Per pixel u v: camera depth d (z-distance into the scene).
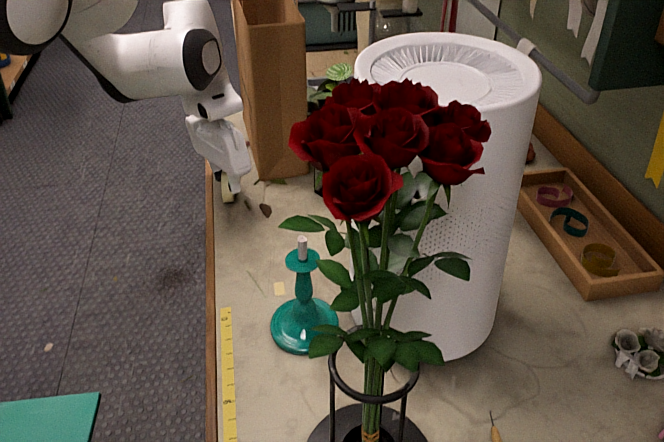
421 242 0.698
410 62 0.763
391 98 0.478
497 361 0.827
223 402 0.768
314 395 0.778
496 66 0.735
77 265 2.338
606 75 0.713
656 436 0.737
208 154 1.092
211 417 0.750
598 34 0.788
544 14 1.273
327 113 0.440
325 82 1.297
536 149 1.293
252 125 1.186
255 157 1.213
